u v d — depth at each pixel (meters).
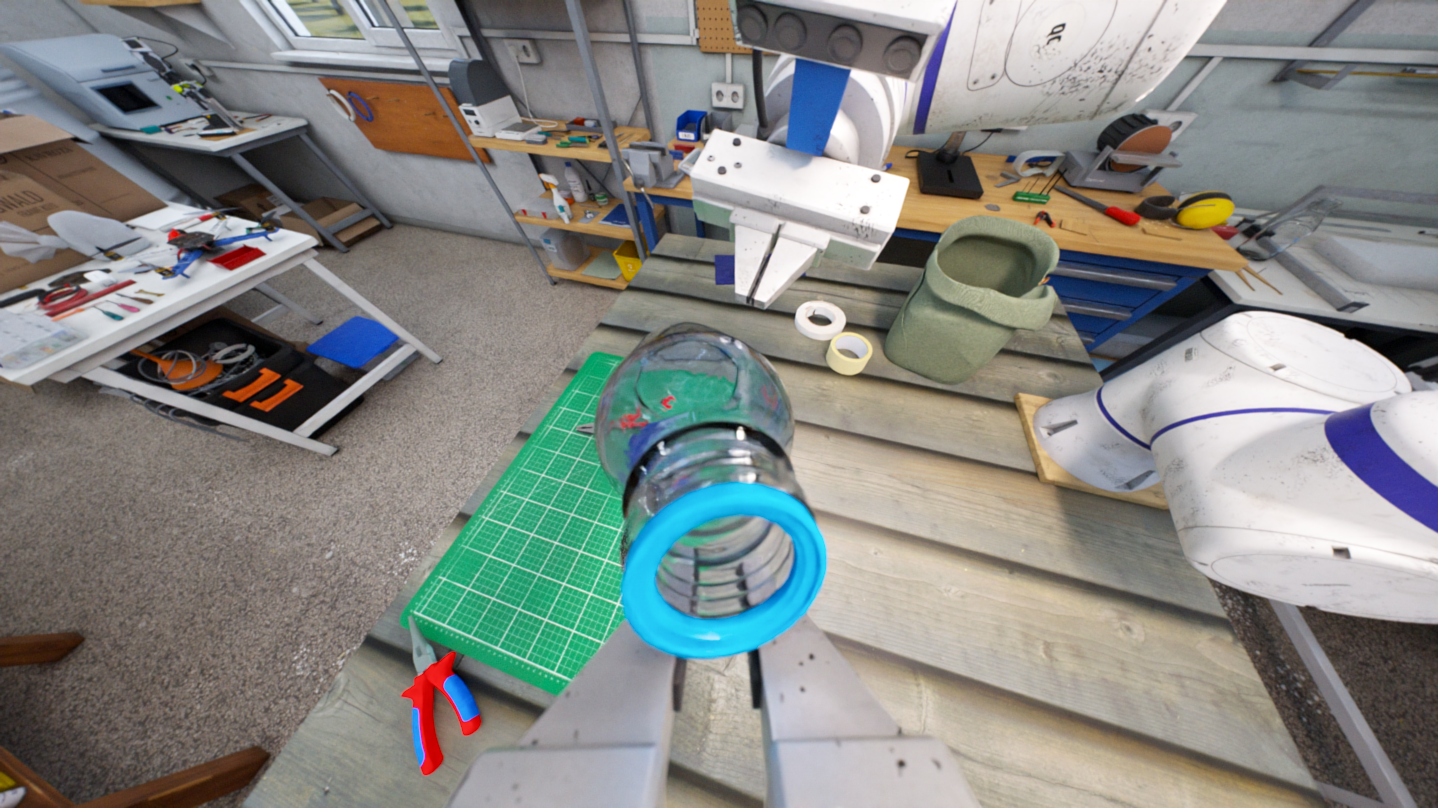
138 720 0.974
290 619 1.120
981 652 0.439
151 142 2.017
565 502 0.561
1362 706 0.970
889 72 0.130
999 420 0.655
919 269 0.967
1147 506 0.551
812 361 0.753
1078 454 0.549
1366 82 0.935
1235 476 0.335
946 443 0.625
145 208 1.350
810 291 0.909
